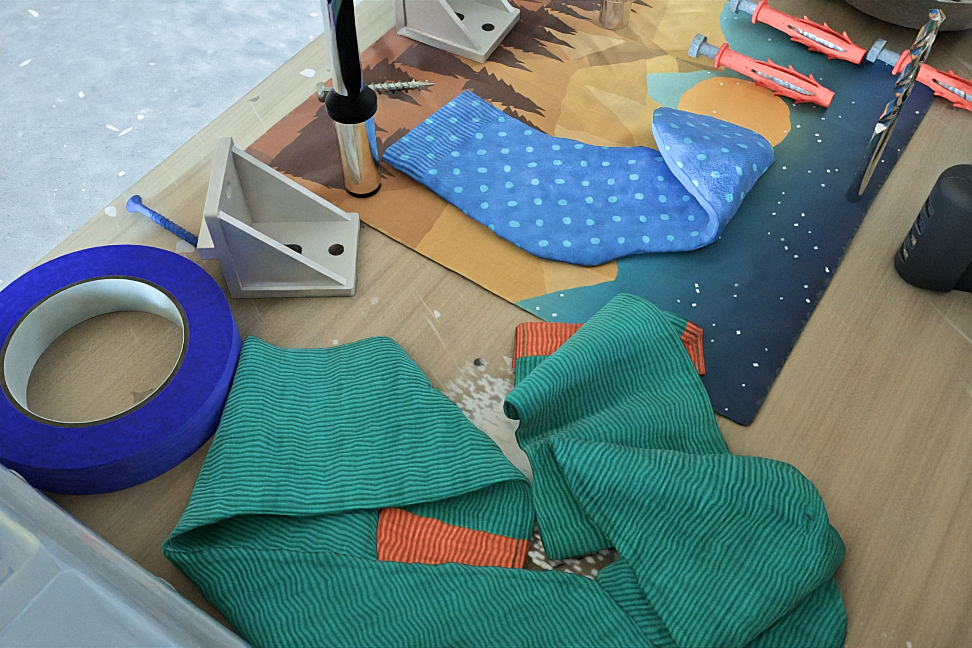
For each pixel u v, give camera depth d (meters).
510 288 0.468
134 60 1.893
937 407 0.431
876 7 0.567
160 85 1.850
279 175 0.462
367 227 0.492
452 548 0.386
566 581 0.377
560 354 0.407
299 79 0.560
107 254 0.449
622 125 0.535
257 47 1.919
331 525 0.386
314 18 1.975
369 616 0.362
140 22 1.964
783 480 0.383
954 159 0.524
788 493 0.379
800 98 0.544
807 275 0.474
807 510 0.376
